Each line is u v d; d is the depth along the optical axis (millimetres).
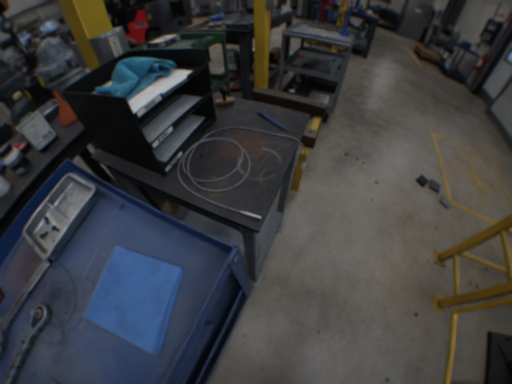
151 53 478
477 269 1039
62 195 430
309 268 1150
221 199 442
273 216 1111
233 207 430
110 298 296
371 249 1203
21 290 279
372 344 871
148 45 1195
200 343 313
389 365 788
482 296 637
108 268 320
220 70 2798
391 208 1381
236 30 1274
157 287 315
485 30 2452
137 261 341
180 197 445
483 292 641
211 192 453
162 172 467
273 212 1125
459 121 2261
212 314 580
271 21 1502
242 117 620
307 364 840
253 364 848
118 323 271
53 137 559
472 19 2923
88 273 324
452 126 2145
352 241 1242
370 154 1717
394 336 880
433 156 1742
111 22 463
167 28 3511
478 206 1369
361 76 2815
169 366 245
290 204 1411
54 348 229
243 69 1571
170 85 409
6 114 2197
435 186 1472
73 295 295
